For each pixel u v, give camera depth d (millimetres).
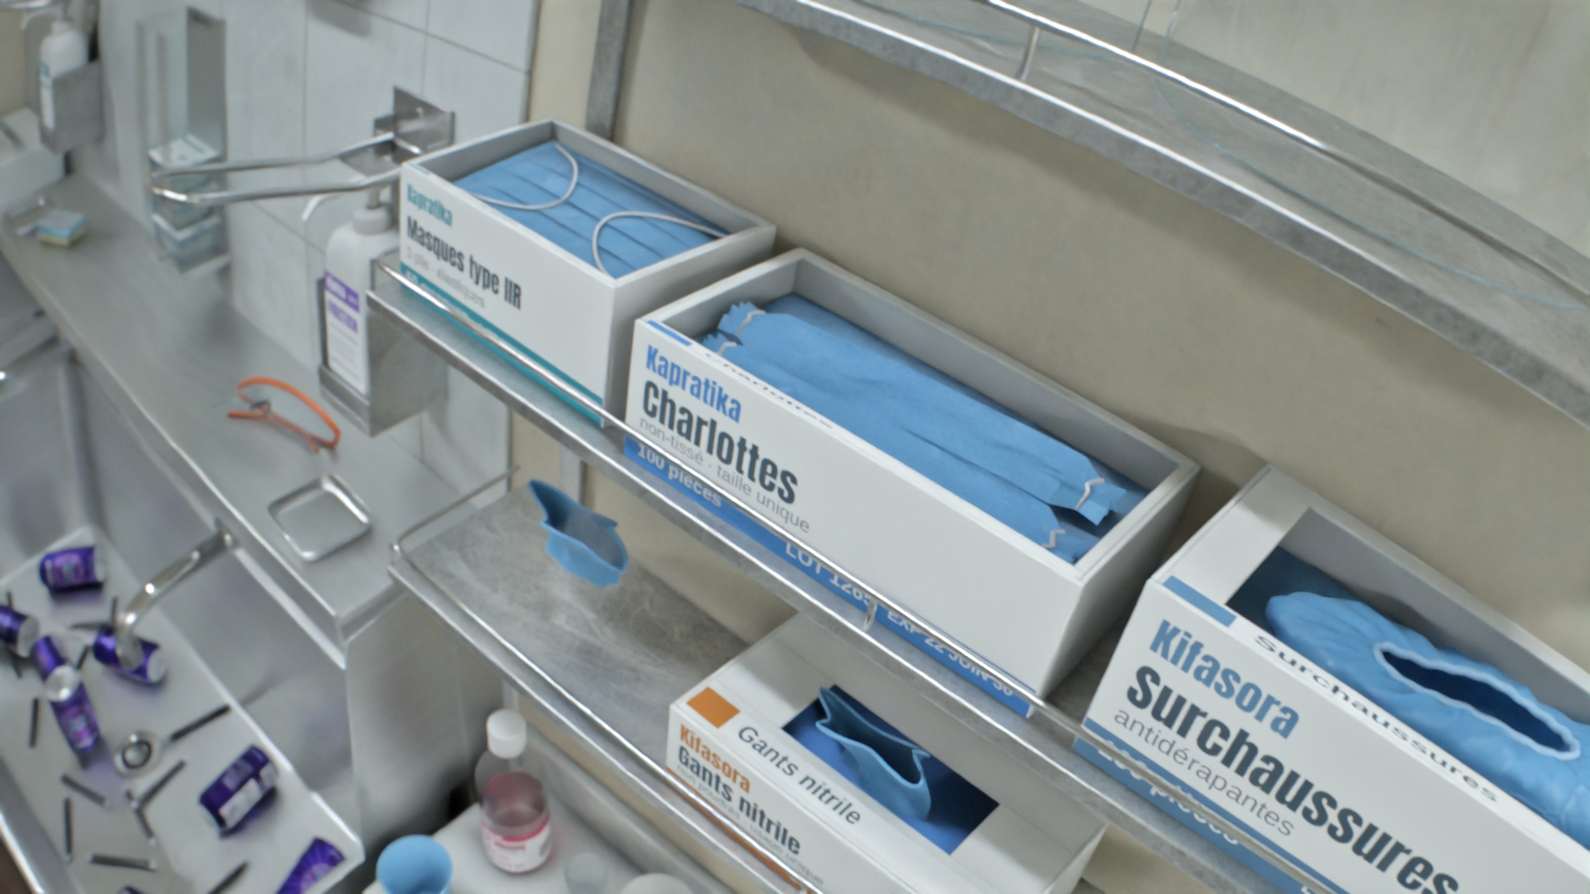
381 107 750
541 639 779
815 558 531
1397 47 417
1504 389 474
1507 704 506
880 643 537
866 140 572
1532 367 321
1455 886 448
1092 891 764
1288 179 358
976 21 401
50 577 1359
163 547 1344
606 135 650
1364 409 515
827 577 547
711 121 615
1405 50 416
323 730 1247
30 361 1052
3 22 1076
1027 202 547
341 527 882
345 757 1242
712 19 575
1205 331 536
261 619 1227
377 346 783
